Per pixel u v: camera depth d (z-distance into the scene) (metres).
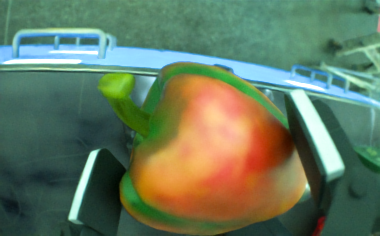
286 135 0.080
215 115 0.064
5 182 0.167
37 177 0.178
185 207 0.067
